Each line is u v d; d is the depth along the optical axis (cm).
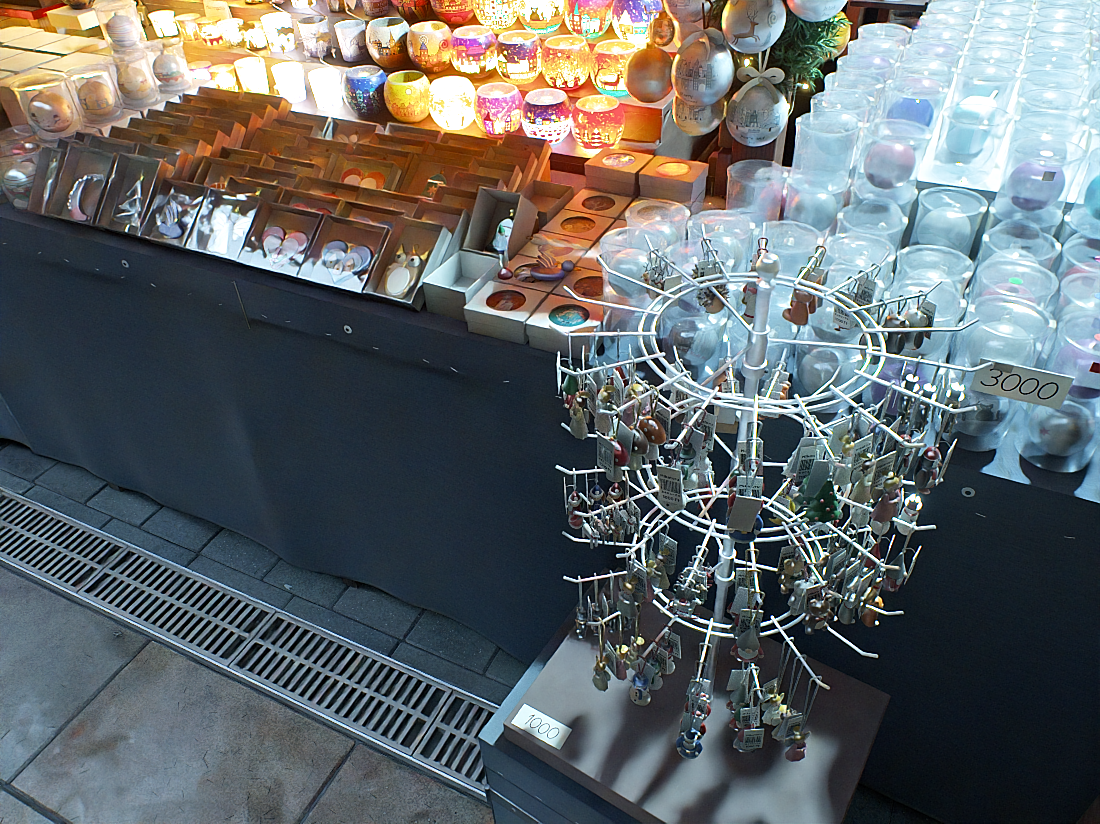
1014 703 123.6
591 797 106.8
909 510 79.5
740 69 132.0
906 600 121.1
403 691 190.6
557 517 146.6
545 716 111.2
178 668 189.4
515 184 152.1
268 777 168.7
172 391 182.0
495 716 116.0
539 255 134.5
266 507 191.4
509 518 152.1
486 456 144.9
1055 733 123.1
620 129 168.9
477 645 190.6
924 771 142.9
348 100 190.1
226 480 196.2
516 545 156.0
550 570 156.6
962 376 67.0
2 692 186.7
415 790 165.3
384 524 175.8
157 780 169.3
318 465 172.8
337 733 175.4
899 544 115.3
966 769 137.2
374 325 135.6
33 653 194.3
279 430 170.7
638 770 105.1
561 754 107.2
